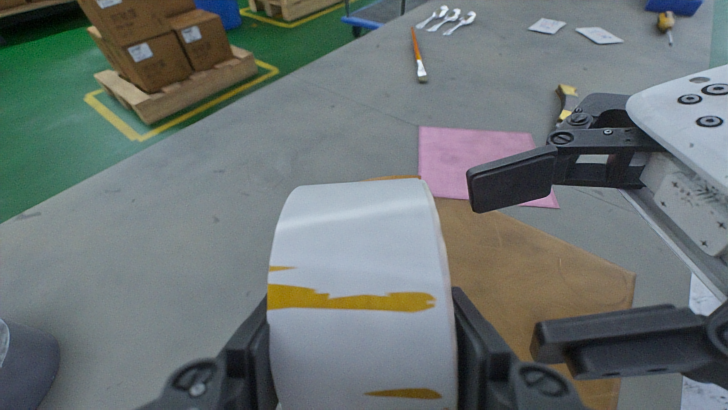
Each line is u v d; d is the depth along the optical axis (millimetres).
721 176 87
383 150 450
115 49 1460
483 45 693
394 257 84
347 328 80
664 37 681
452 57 657
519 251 324
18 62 2270
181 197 401
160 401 57
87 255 345
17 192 1290
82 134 1572
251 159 449
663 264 307
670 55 620
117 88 1632
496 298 290
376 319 79
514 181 138
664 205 116
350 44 730
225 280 316
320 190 113
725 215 93
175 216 379
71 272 330
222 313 292
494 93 548
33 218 387
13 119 1705
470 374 75
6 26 2890
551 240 332
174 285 314
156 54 1518
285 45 2274
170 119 1635
